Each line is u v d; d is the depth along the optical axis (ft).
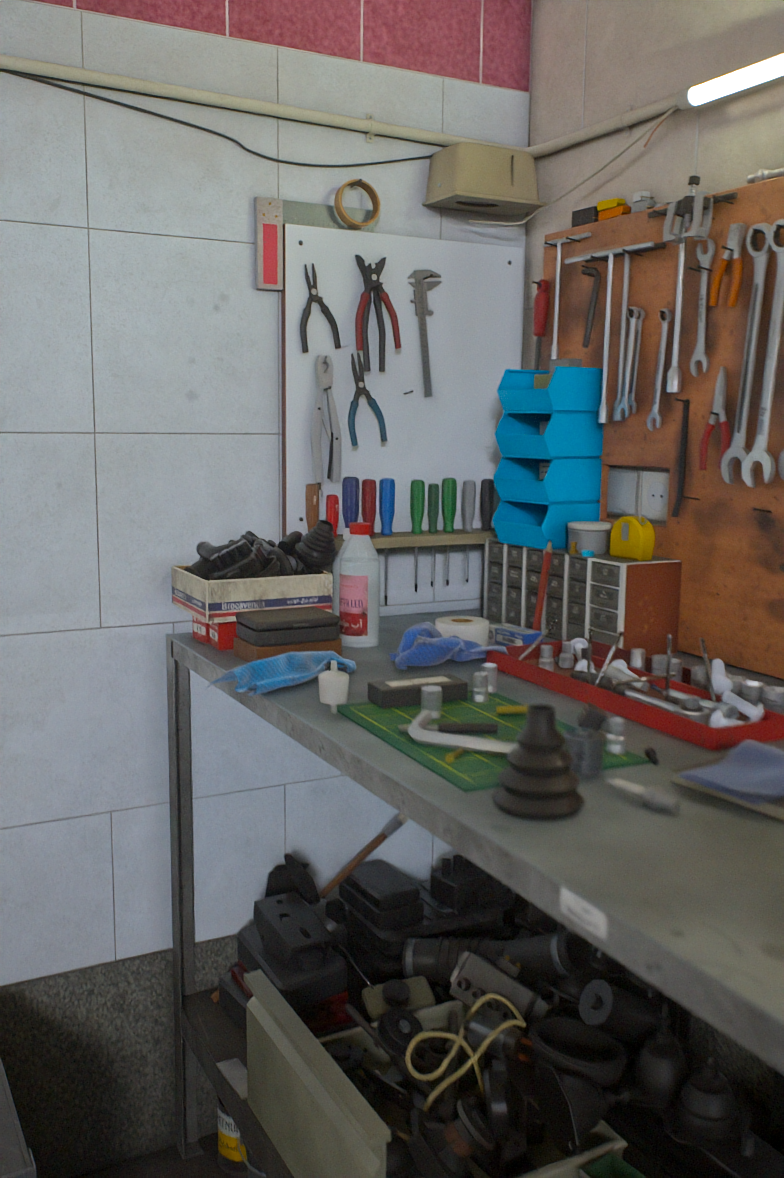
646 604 5.726
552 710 3.439
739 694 4.705
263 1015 5.350
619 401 6.077
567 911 2.917
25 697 5.958
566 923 2.926
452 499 6.754
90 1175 6.497
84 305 5.803
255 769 6.678
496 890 6.988
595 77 6.326
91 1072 6.434
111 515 6.034
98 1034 6.420
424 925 6.619
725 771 3.681
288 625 5.476
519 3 6.764
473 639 5.839
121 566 6.103
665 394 5.834
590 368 6.176
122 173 5.796
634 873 2.998
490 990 5.899
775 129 5.190
